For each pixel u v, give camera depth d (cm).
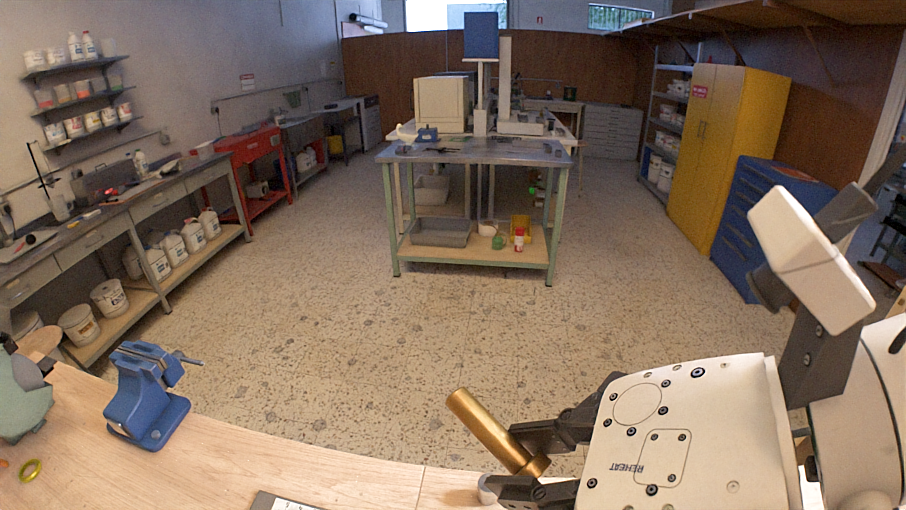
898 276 231.4
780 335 190.3
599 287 247.4
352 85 630.6
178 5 242.7
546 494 17.5
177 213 296.4
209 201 326.3
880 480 6.6
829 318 7.1
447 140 250.2
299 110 492.3
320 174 510.4
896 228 217.3
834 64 151.0
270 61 402.3
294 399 170.1
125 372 52.1
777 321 202.4
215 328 216.7
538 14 816.2
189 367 185.5
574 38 528.7
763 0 144.3
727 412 12.7
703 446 12.4
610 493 14.1
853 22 124.0
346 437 152.3
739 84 207.9
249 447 53.4
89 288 207.9
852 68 137.0
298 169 450.2
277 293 250.7
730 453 11.3
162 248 234.1
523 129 263.3
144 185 208.5
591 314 222.2
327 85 564.8
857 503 7.0
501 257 246.1
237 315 228.7
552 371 183.6
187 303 241.0
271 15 381.6
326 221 358.2
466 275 265.1
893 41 103.8
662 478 12.8
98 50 181.7
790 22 173.2
